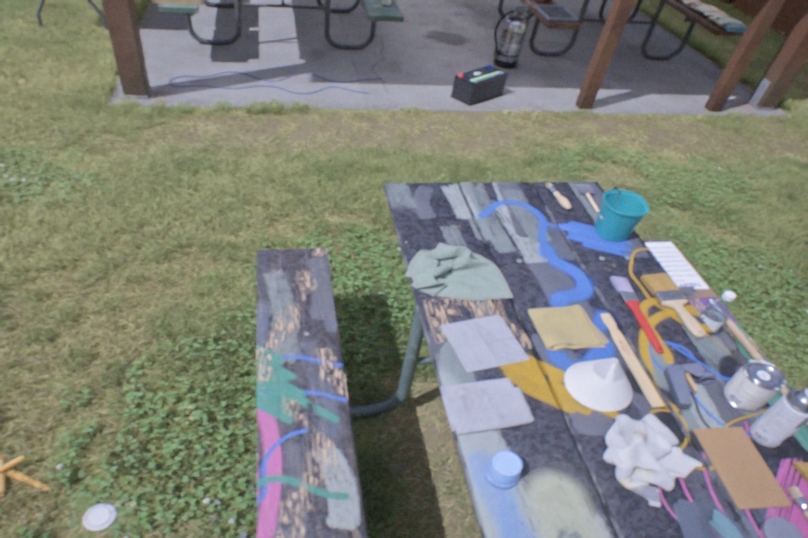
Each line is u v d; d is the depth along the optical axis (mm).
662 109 4361
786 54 4237
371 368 2240
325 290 1969
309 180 3157
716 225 3225
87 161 3124
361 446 2021
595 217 1918
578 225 1875
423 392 2218
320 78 4227
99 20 4617
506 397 1323
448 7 5727
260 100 3883
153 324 2306
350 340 2381
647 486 1167
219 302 2452
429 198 1914
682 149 3918
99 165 3130
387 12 4144
